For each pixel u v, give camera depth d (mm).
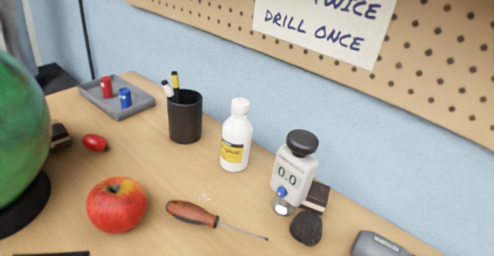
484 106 270
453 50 270
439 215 367
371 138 392
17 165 258
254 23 420
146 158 457
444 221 365
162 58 648
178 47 593
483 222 328
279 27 396
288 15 379
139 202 325
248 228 370
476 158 309
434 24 272
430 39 281
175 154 475
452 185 340
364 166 417
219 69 538
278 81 458
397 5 289
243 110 399
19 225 309
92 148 436
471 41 255
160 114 572
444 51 276
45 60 1378
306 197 393
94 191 308
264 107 501
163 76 676
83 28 831
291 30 385
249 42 442
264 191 430
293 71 432
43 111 298
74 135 479
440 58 282
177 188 412
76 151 446
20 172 266
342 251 358
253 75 488
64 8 938
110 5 712
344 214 412
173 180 424
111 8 714
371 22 314
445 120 302
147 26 637
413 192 381
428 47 285
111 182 327
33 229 317
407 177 379
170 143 498
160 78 688
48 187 366
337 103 405
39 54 1404
